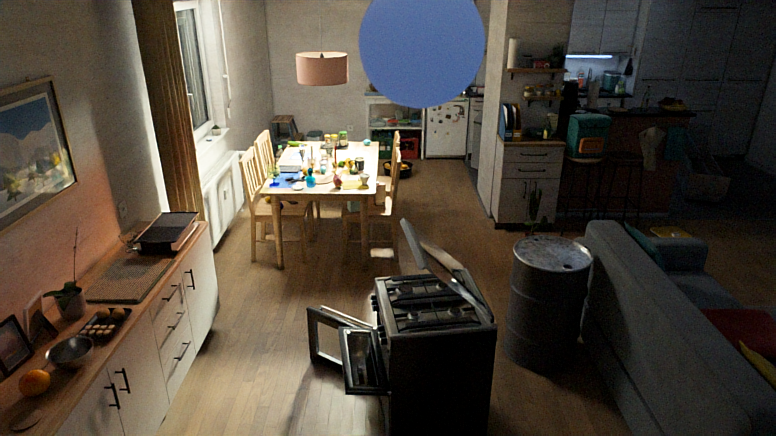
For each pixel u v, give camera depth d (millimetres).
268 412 3004
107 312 2454
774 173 6647
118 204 3190
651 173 5302
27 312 2212
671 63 6668
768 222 5411
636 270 2876
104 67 3032
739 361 2193
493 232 5155
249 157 4483
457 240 4992
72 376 2113
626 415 2881
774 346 2793
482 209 5664
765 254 4778
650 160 5089
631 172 5296
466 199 5920
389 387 2575
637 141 5166
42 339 2326
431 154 7097
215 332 3677
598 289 3274
